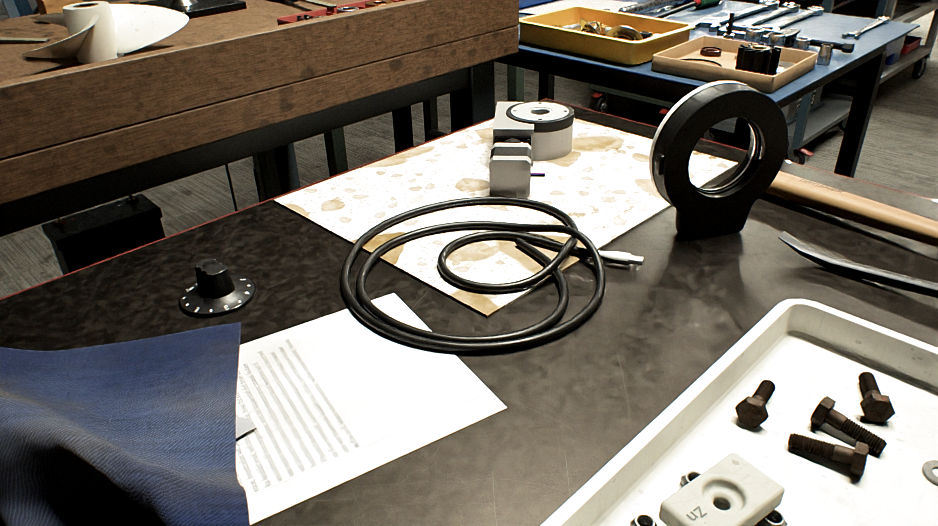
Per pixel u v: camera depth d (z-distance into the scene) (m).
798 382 0.470
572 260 0.619
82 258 1.172
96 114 0.640
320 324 0.548
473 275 0.601
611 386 0.477
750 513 0.353
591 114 0.962
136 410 0.454
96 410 0.452
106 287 0.604
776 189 0.706
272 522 0.387
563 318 0.547
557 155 0.819
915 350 0.460
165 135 0.693
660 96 0.980
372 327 0.538
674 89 0.960
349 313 0.560
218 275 0.562
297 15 1.032
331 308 0.568
